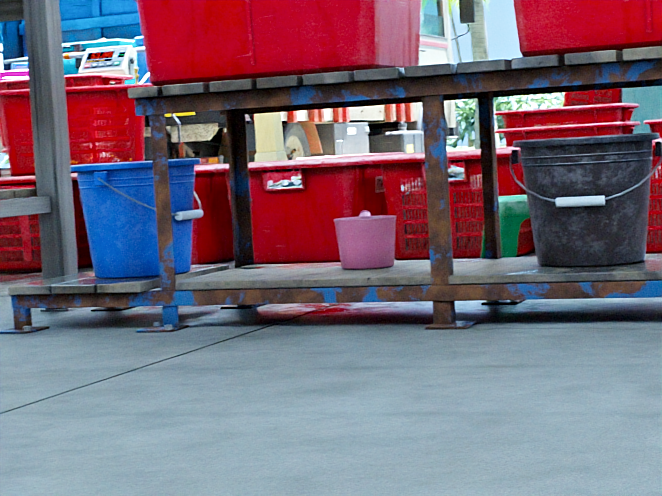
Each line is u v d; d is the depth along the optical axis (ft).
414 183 14.612
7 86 22.977
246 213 11.241
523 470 5.180
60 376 8.156
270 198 15.184
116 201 10.452
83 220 16.551
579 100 30.275
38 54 11.717
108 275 10.600
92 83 22.642
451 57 44.840
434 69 9.163
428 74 9.180
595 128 22.295
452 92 9.222
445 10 44.472
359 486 5.078
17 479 5.520
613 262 9.397
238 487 5.170
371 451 5.653
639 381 6.897
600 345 8.149
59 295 10.371
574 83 8.942
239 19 9.804
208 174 15.775
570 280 9.065
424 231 14.650
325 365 7.989
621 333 8.590
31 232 16.527
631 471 5.071
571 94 30.321
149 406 6.986
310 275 9.974
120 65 24.490
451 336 8.890
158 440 6.124
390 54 9.880
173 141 29.730
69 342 9.701
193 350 8.957
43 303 10.423
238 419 6.504
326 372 7.734
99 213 10.533
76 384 7.823
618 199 9.339
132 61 24.587
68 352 9.184
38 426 6.622
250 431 6.205
